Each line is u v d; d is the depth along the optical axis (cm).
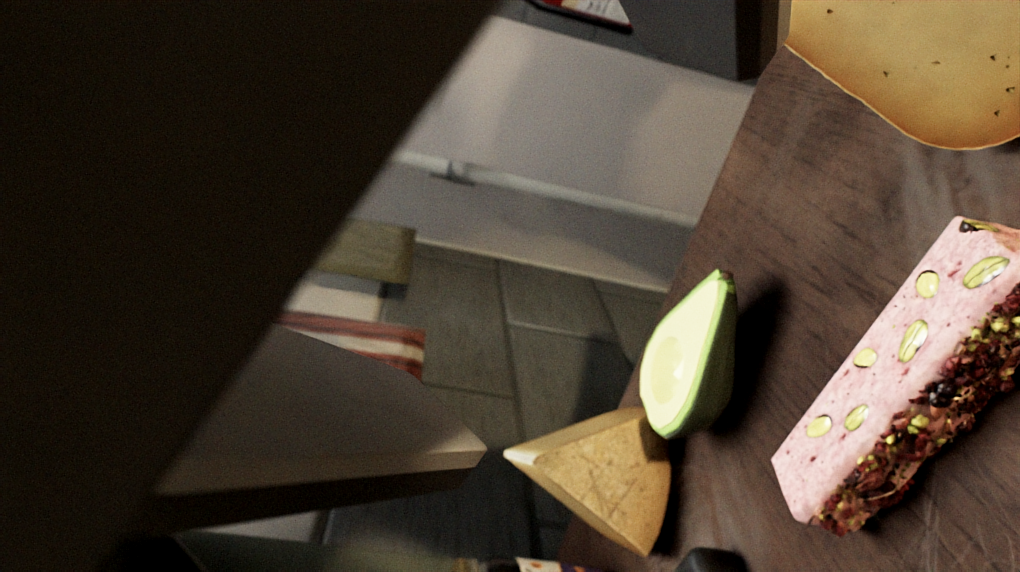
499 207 181.7
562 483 35.1
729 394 32.1
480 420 79.4
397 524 60.9
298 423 5.5
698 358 31.0
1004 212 20.3
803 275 29.7
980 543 19.0
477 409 81.4
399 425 7.2
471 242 149.4
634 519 35.4
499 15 177.2
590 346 106.3
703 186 211.0
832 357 26.7
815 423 22.5
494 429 78.4
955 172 22.5
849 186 27.8
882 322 20.4
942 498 20.4
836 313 27.0
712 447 34.5
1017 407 18.7
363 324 80.8
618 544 44.0
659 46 8.9
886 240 25.0
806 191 30.8
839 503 21.8
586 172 205.9
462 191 187.1
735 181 38.0
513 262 132.6
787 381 29.3
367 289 104.5
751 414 31.5
